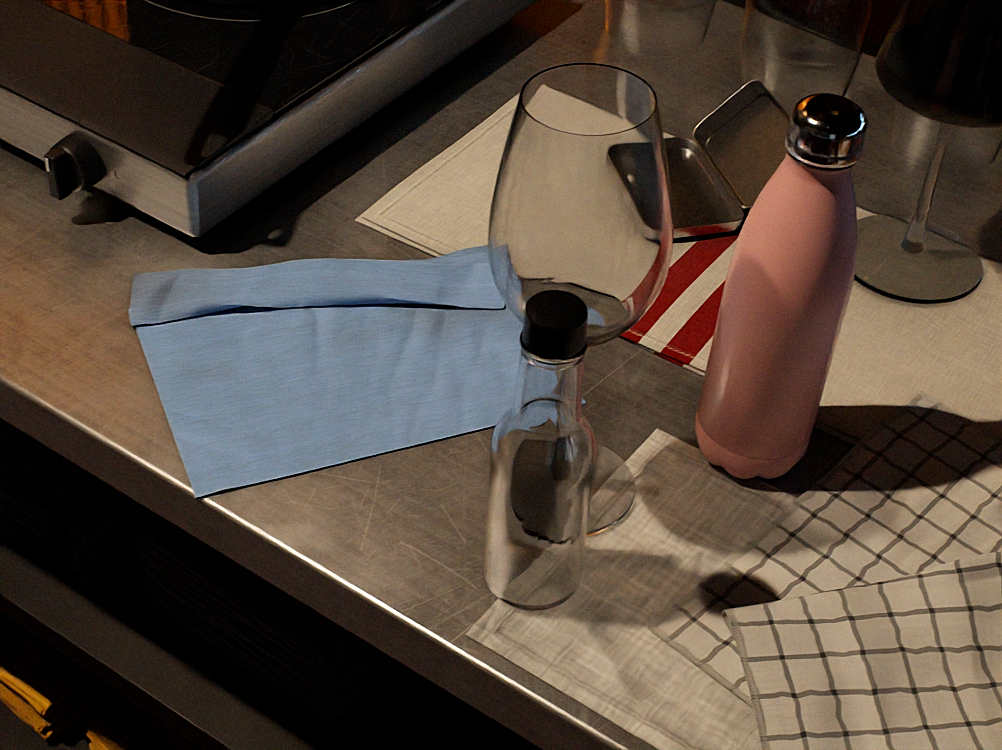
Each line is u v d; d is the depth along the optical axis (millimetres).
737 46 1155
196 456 832
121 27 1019
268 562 807
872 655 747
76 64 989
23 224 967
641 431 863
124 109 957
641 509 820
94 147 953
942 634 760
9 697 1328
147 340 895
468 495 823
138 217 977
